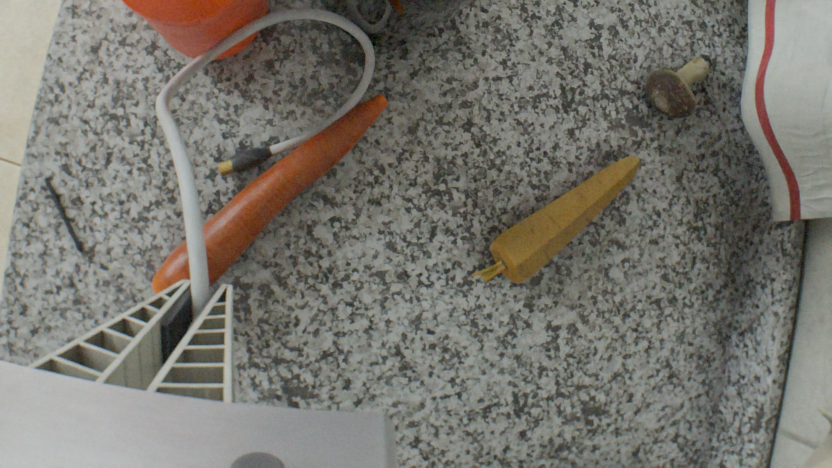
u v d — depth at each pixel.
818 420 0.333
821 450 0.297
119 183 0.310
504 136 0.393
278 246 0.333
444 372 0.347
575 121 0.411
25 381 0.059
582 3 0.432
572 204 0.374
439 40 0.392
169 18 0.221
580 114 0.413
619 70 0.430
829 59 0.337
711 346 0.410
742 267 0.431
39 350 0.270
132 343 0.114
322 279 0.337
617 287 0.396
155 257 0.308
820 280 0.377
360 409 0.326
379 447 0.063
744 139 0.456
